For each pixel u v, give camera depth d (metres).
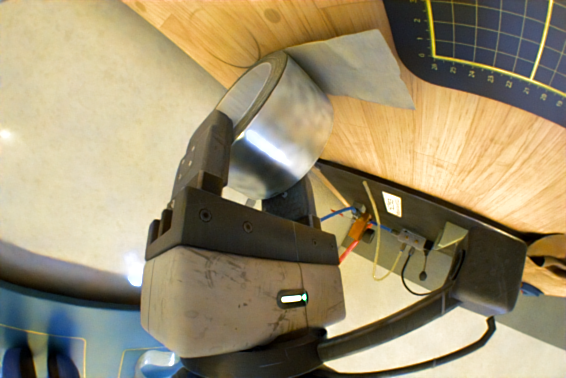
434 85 0.088
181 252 0.053
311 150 0.122
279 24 0.104
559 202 0.065
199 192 0.066
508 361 0.281
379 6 0.064
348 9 0.074
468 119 0.091
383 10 0.065
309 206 0.127
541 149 0.058
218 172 0.083
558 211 0.070
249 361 0.051
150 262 0.071
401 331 0.050
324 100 0.128
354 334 0.058
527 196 0.095
